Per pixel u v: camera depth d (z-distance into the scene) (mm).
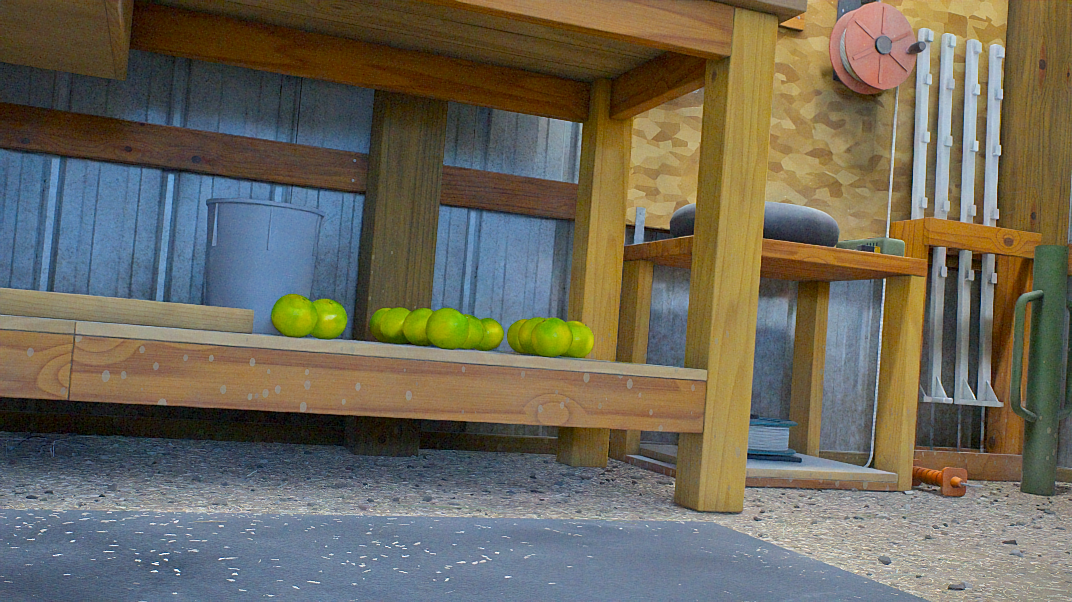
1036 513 2123
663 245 2352
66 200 2169
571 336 1720
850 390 2860
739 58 1777
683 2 1740
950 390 2984
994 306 2961
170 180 2257
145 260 2219
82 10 1555
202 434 2219
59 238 2165
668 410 1721
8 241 2135
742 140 1778
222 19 2068
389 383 1555
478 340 1974
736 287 1770
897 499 2170
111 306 1525
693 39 1746
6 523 1199
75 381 1403
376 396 1548
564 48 2109
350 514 1461
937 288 2815
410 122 2245
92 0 1502
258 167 2267
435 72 2222
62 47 1782
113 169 2200
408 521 1424
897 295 2360
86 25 1634
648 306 2474
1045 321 2507
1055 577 1406
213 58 2063
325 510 1480
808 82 2754
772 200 2710
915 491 2355
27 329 1383
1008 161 2961
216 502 1449
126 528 1225
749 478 2167
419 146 2252
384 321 1881
